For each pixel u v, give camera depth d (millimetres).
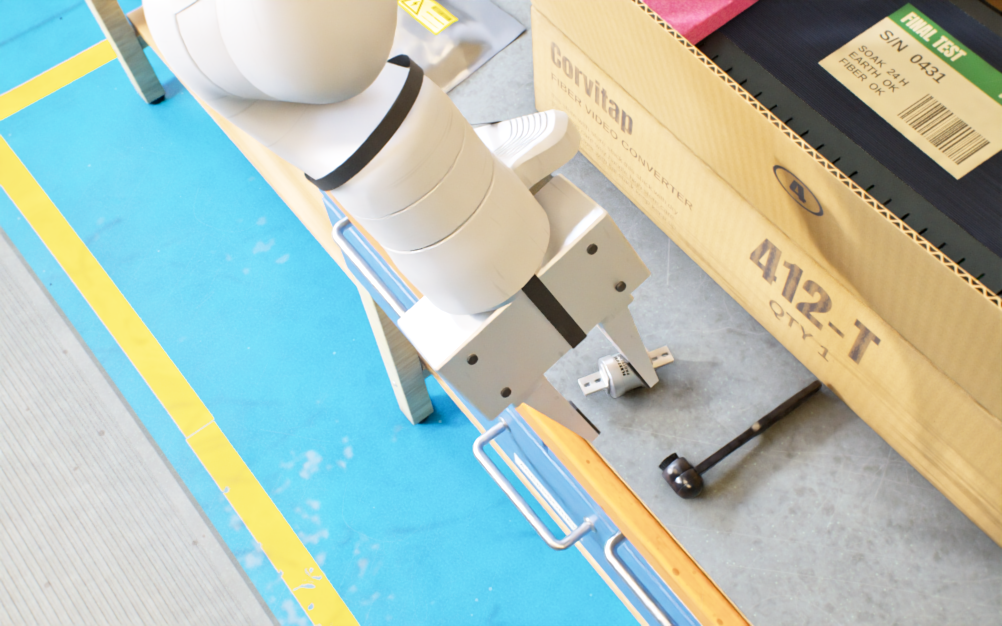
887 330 668
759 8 846
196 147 1968
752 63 823
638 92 731
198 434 1711
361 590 1585
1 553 1640
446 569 1592
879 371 703
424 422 1699
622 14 630
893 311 632
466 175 503
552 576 1579
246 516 1645
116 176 1946
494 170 524
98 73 2055
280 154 496
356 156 475
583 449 763
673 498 743
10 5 2139
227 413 1725
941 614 702
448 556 1600
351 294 1812
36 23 2116
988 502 694
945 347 605
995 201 756
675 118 703
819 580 714
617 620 1546
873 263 593
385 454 1678
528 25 944
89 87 2041
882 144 783
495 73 922
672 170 768
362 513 1637
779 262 723
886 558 719
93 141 1984
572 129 574
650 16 593
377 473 1665
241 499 1658
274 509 1648
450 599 1572
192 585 1600
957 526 726
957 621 699
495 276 534
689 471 731
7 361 1785
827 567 718
